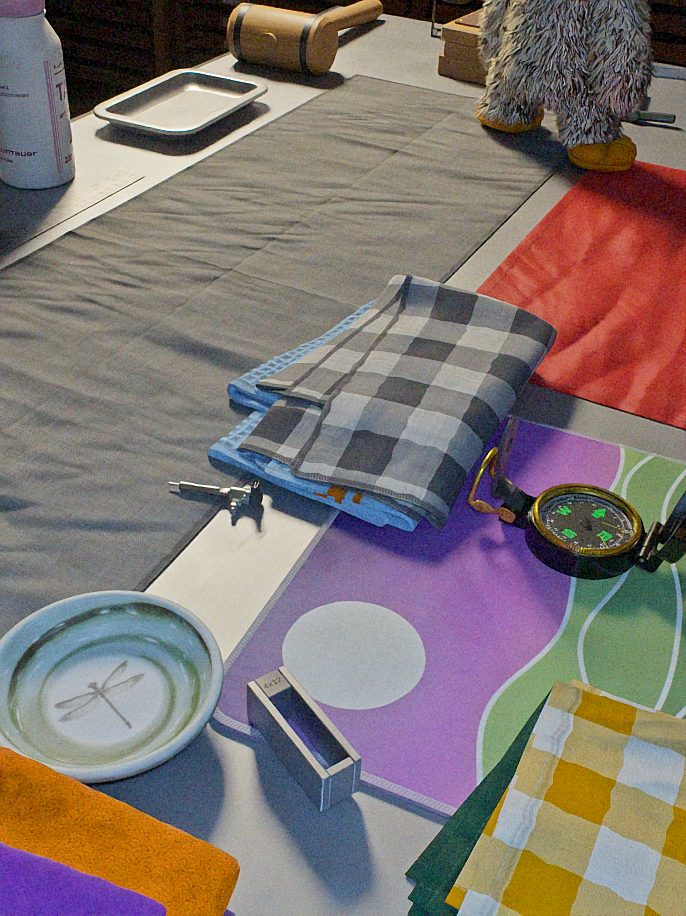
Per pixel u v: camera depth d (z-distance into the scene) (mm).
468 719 423
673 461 573
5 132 811
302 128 979
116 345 649
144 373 625
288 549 505
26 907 331
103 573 485
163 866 345
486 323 625
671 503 543
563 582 491
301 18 1080
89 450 561
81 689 420
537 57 890
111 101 966
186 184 859
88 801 360
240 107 979
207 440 573
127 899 332
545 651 455
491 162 929
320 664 444
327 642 454
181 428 581
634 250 794
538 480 554
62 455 556
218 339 661
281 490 542
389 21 1307
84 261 740
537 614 473
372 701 429
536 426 595
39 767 366
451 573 493
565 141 921
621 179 910
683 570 501
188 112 992
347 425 544
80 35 3022
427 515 515
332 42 1104
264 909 357
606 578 493
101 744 399
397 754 408
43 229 779
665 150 976
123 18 2921
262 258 755
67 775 370
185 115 985
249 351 651
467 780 400
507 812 379
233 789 395
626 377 645
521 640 460
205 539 509
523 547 510
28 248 755
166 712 412
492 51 969
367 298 712
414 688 435
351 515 524
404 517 510
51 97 803
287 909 357
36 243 762
